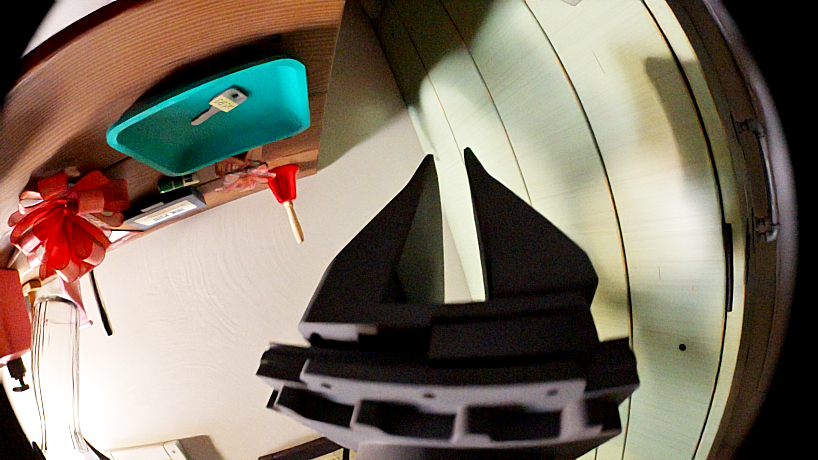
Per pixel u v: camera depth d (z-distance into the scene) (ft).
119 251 1.212
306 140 1.064
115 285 1.189
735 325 0.360
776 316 1.100
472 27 0.977
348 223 1.658
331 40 0.520
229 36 0.383
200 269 1.384
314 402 0.182
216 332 1.387
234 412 1.371
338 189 1.650
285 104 0.705
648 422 0.666
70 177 0.443
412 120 1.799
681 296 0.544
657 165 0.541
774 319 1.123
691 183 0.453
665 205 0.551
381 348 0.196
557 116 0.819
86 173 0.483
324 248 1.608
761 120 0.999
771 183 0.568
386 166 1.747
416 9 1.242
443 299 0.350
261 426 1.412
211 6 0.294
